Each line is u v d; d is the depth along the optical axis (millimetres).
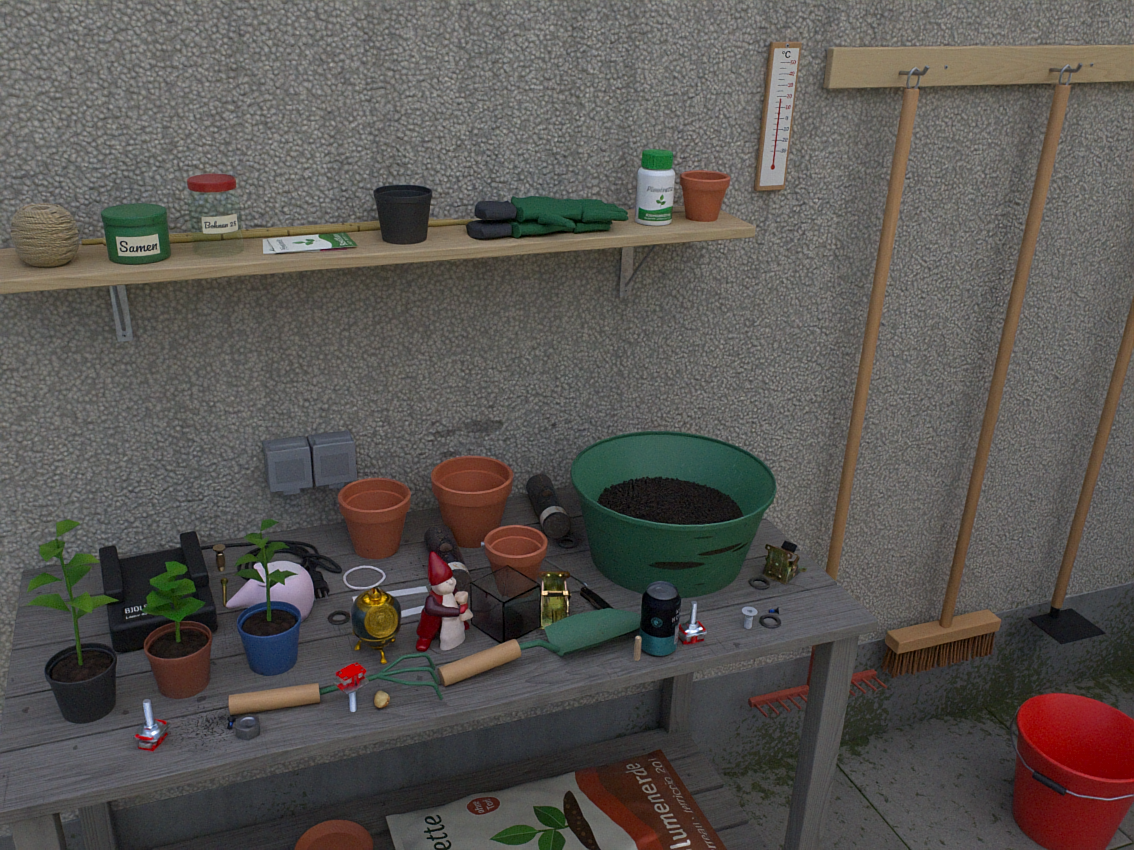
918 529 2485
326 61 1619
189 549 1694
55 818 1350
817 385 2206
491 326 1894
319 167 1679
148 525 1821
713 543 1672
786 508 2314
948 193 2124
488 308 1878
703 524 1781
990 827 2445
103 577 1617
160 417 1752
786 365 2157
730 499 1862
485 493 1792
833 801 2507
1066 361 2431
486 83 1717
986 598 2671
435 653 1588
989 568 2629
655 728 2442
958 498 2489
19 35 1467
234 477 1840
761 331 2102
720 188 1787
